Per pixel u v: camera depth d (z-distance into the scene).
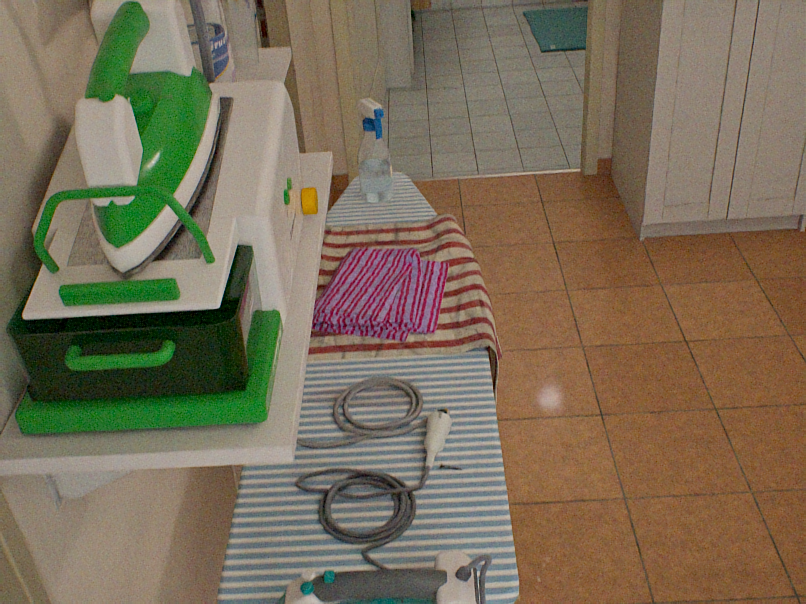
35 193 0.946
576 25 5.546
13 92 0.907
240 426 0.820
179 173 0.826
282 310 0.916
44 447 0.814
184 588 1.399
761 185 3.304
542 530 2.319
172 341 0.762
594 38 3.588
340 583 0.982
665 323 3.008
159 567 1.284
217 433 0.814
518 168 4.019
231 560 1.181
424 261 1.715
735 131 3.177
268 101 0.975
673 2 2.926
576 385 2.779
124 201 0.763
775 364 2.797
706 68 3.058
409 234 1.842
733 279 3.193
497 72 5.004
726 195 3.318
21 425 0.806
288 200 0.950
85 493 0.949
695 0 2.930
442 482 1.271
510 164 4.057
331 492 1.243
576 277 3.270
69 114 1.049
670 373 2.796
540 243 3.481
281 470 1.311
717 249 3.362
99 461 0.803
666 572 2.186
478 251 3.463
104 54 0.768
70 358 0.750
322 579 0.990
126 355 0.748
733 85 3.083
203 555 1.520
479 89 4.816
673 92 3.097
